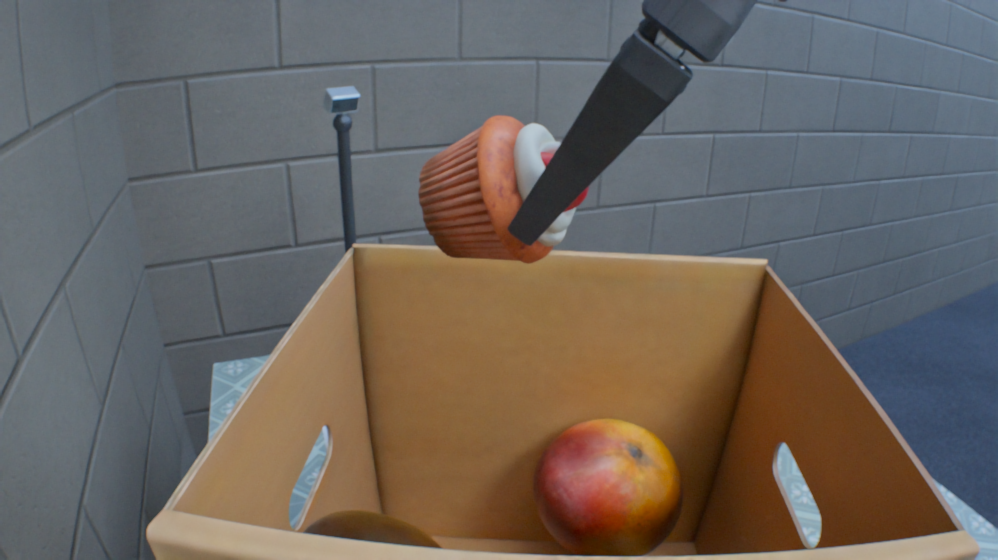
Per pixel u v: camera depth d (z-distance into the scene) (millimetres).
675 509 445
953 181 2494
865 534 280
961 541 193
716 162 1762
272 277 1337
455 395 524
